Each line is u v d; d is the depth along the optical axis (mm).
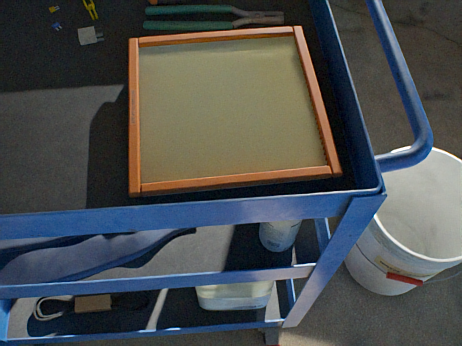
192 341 1228
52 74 649
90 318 1121
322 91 641
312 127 582
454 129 1607
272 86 610
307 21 714
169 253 777
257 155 565
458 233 1173
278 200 492
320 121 575
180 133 572
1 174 564
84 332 1103
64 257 760
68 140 591
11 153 580
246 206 498
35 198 548
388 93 1685
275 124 580
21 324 1108
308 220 813
